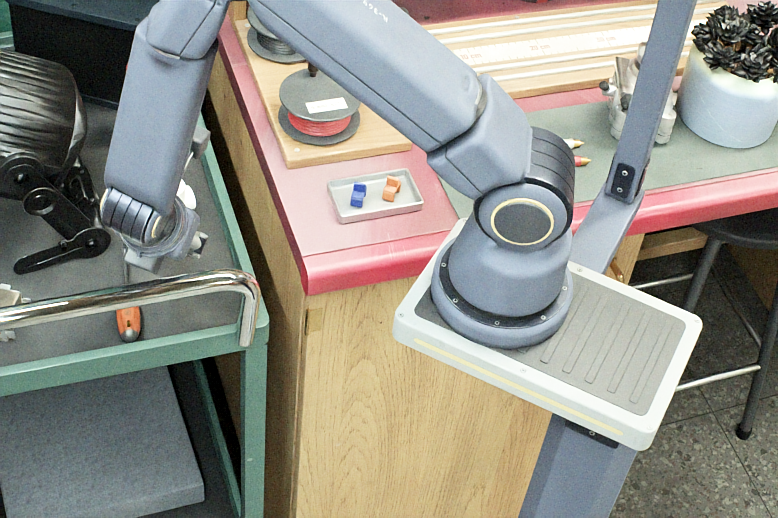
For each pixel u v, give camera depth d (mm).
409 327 1127
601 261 1229
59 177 1348
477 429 1754
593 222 1267
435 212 1428
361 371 1562
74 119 1332
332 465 1704
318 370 1532
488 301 1091
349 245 1382
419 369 1599
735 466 2237
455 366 1131
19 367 1295
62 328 1355
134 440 1887
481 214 1035
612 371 1104
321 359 1518
